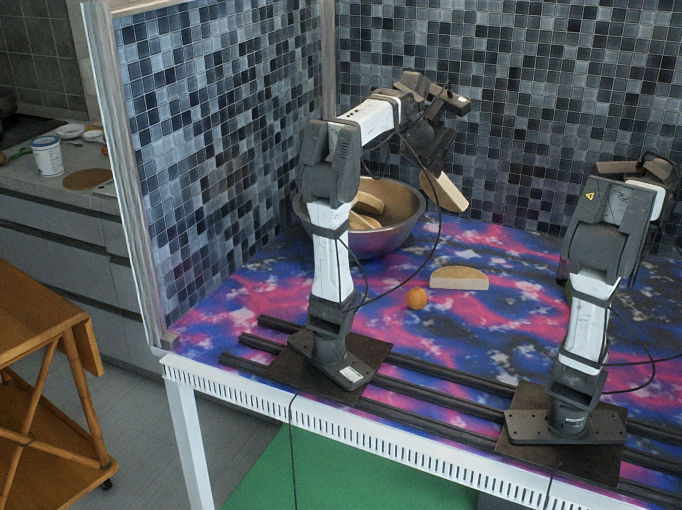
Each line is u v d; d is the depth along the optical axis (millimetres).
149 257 1234
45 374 1742
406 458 1102
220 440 2279
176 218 1330
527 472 1034
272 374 1212
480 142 1705
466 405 1141
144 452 2230
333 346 1199
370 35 1702
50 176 2210
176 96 1249
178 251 1360
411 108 1207
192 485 1548
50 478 1981
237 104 1445
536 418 1087
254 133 1535
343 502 1764
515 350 1307
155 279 1263
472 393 1197
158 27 1161
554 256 1638
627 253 824
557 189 1670
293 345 1274
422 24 1627
